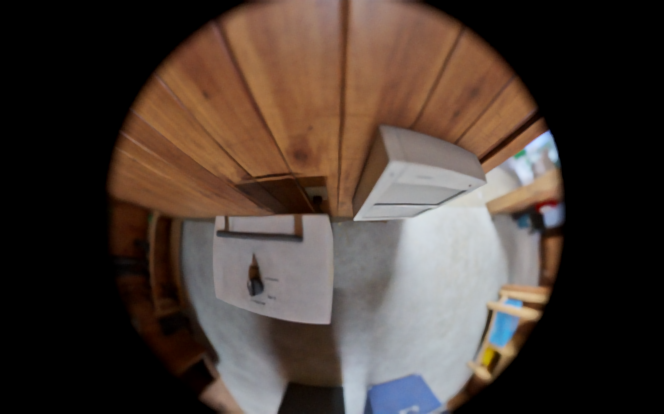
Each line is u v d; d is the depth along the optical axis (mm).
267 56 55
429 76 67
